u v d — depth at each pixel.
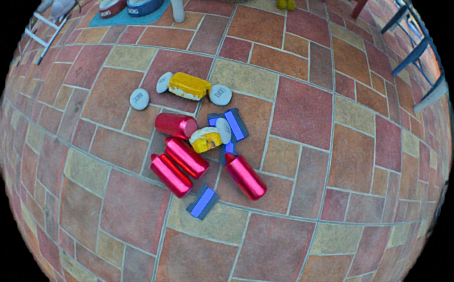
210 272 0.496
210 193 0.550
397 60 0.778
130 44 0.693
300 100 0.648
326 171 0.589
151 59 0.671
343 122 0.636
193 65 0.667
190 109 0.624
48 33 0.758
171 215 0.539
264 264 0.508
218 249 0.518
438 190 0.561
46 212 0.488
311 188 0.573
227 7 0.758
